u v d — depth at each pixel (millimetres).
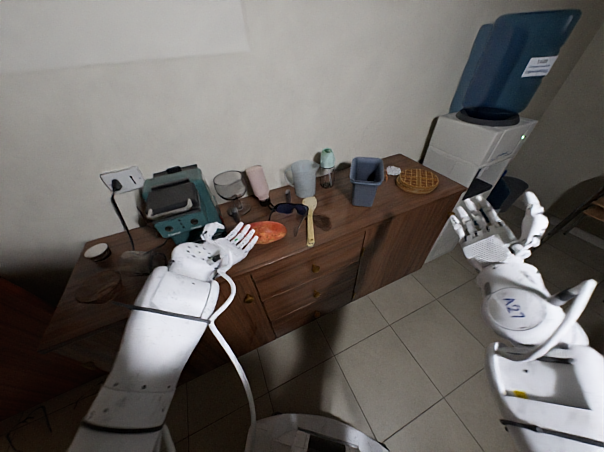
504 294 292
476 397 1051
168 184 599
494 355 271
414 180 978
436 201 935
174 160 819
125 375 244
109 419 222
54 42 542
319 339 1284
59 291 948
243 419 1035
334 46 808
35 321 828
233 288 347
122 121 688
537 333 247
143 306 270
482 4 949
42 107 599
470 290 1466
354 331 1308
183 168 739
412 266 1333
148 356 257
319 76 851
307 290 959
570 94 1566
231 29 662
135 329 261
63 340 565
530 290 272
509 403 239
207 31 643
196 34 637
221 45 675
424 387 1090
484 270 340
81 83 602
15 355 880
